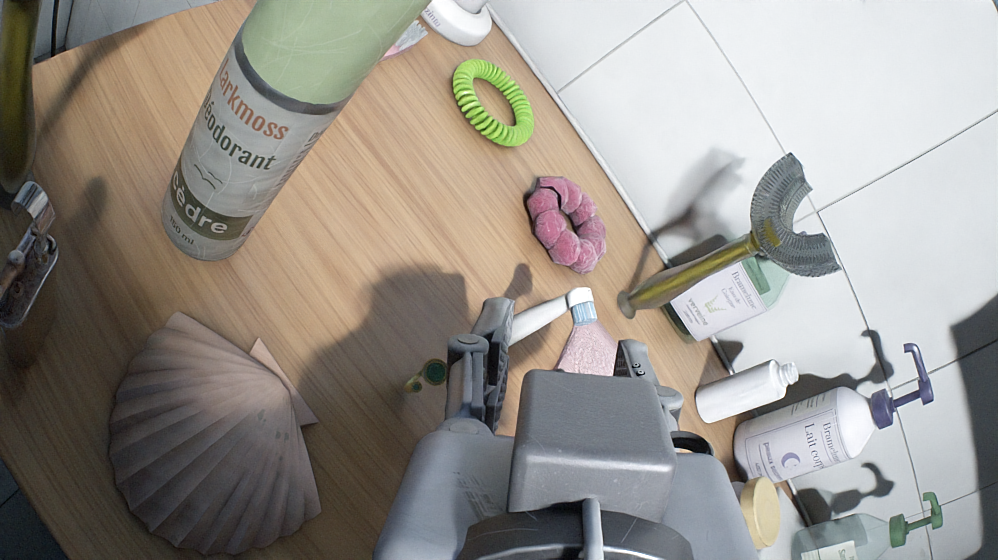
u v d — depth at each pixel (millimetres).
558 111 483
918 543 490
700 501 119
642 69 438
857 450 398
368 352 268
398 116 343
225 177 178
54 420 154
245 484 182
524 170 412
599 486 102
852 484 510
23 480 136
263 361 224
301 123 161
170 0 674
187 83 245
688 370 470
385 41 143
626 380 129
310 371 243
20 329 124
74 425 160
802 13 347
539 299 368
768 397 413
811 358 478
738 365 524
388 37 142
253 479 186
